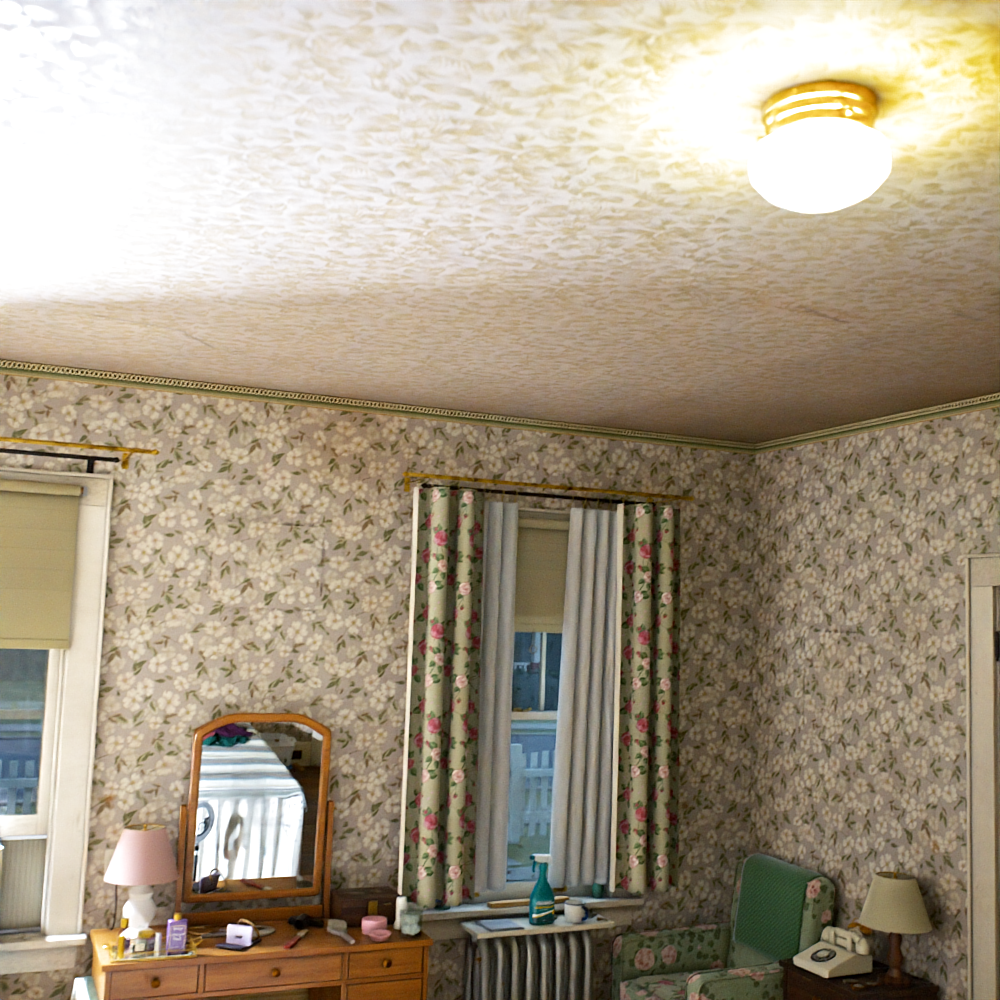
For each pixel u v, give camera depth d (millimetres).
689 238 2634
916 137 2060
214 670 4396
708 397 4431
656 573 4943
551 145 2149
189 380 4446
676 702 4947
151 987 3774
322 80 1921
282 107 2029
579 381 4222
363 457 4696
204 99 2008
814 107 1868
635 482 5190
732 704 5298
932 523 4390
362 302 3266
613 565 4968
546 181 2325
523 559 4903
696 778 5191
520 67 1852
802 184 1882
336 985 4074
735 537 5378
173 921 3839
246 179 2371
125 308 3422
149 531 4342
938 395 4246
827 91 1857
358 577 4648
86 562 4227
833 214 2452
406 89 1943
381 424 4738
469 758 4587
